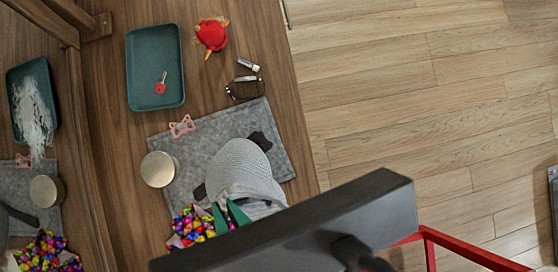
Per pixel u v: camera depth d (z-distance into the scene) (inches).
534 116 68.50
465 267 66.39
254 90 34.15
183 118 33.94
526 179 67.61
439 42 69.24
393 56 68.96
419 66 68.89
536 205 67.25
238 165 20.55
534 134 68.27
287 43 34.48
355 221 6.80
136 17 34.55
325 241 6.65
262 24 34.56
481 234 66.86
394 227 7.16
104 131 33.80
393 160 67.69
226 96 34.09
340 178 67.41
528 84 68.92
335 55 68.86
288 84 34.20
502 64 69.12
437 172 67.61
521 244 66.71
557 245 64.43
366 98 68.39
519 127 68.33
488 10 69.87
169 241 32.36
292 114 34.03
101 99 34.00
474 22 69.64
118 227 33.23
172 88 33.95
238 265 6.15
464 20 69.63
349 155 67.69
